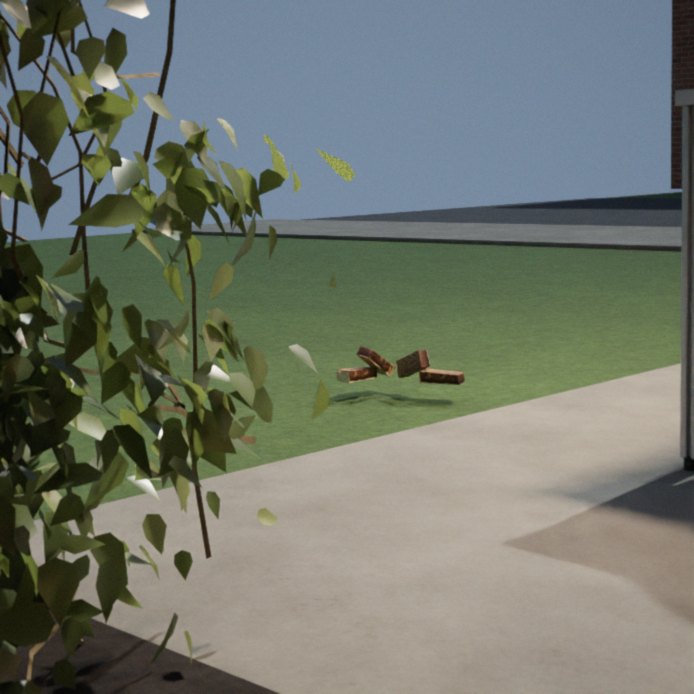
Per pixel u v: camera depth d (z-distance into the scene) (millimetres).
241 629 1753
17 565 1594
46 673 1600
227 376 1421
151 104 1258
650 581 1898
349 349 4596
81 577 1540
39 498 1609
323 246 9929
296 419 3394
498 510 2297
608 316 5290
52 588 1348
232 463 2923
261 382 1357
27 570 1207
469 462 2660
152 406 1339
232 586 1930
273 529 2221
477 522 2227
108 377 1348
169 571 2010
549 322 5159
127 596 1578
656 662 1599
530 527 2188
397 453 2759
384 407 3520
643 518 2221
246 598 1876
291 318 5532
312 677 1584
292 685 1562
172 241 11103
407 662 1622
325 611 1813
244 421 1413
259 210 1367
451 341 4717
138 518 2314
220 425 1321
